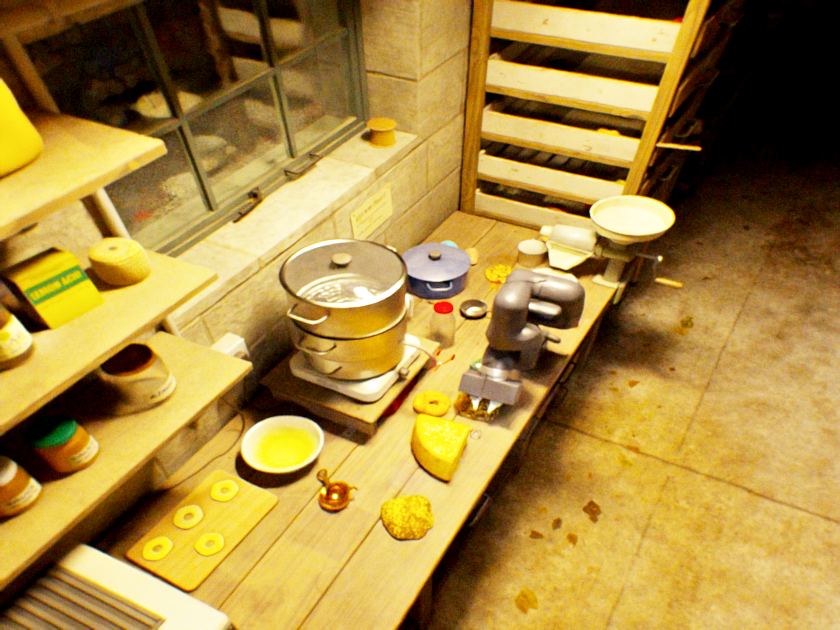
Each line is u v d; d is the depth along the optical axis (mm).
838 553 2352
